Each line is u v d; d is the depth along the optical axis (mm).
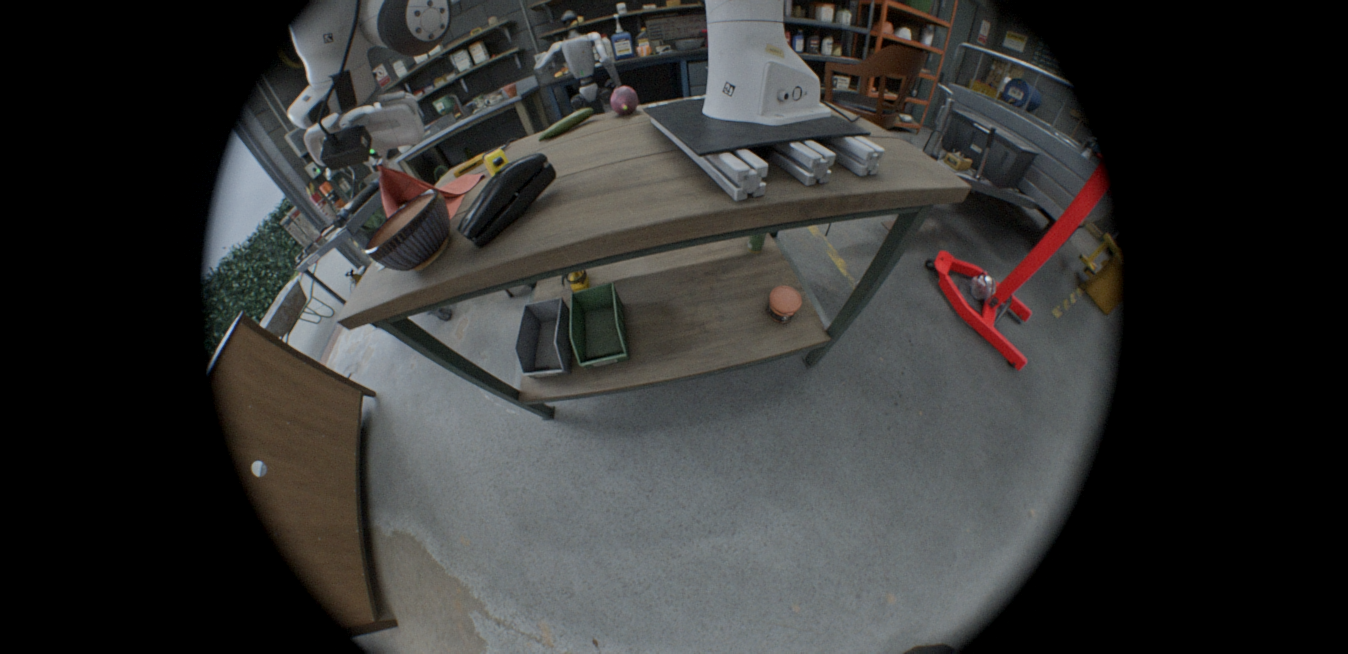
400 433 918
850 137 286
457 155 2306
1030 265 551
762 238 916
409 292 281
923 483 554
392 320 357
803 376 896
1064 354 541
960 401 668
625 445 844
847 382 845
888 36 1437
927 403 711
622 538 649
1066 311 648
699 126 328
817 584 467
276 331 1059
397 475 781
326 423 659
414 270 311
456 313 1378
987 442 536
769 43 245
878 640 287
